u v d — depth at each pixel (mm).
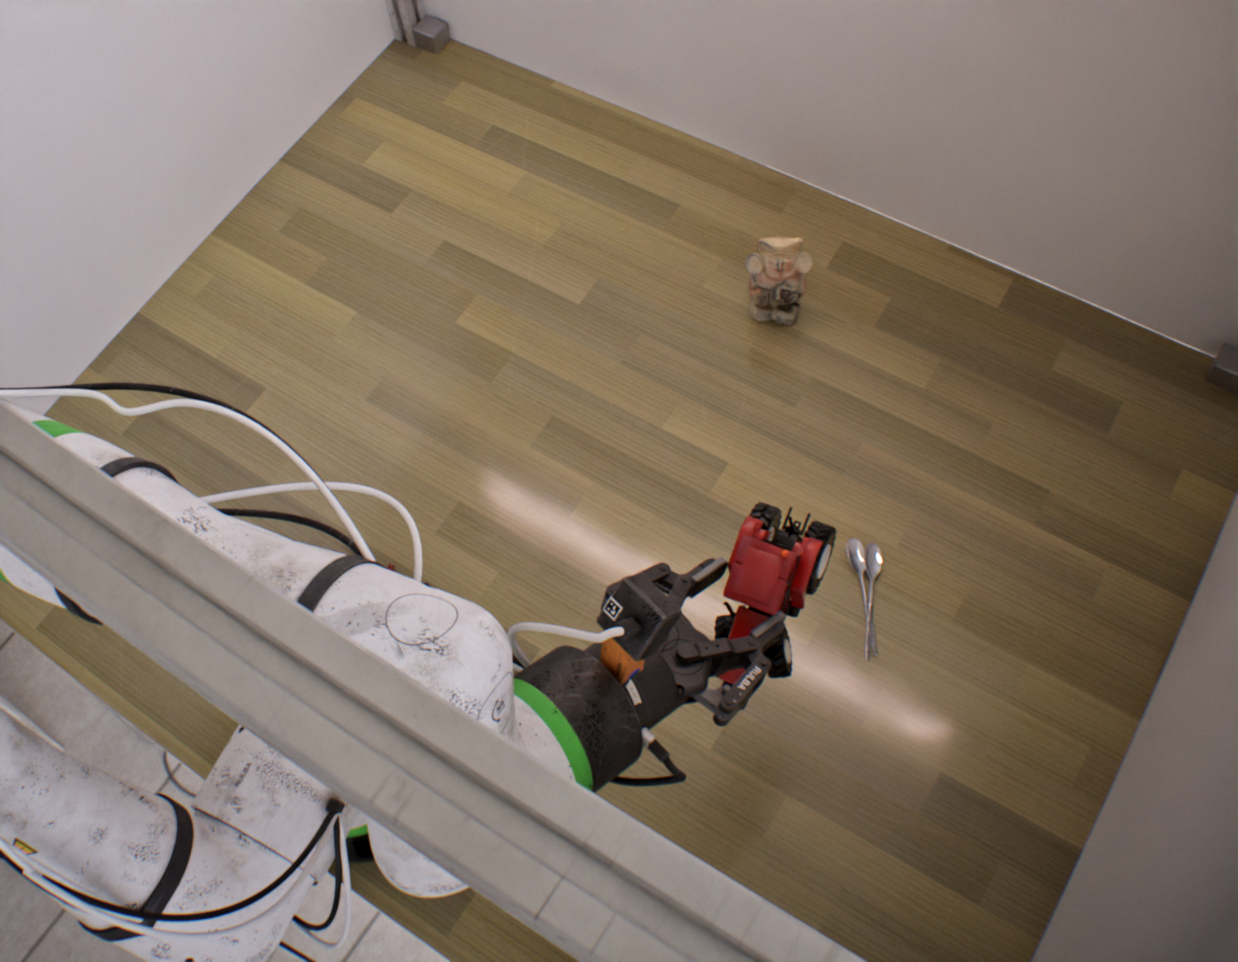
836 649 1368
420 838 381
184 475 1594
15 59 1391
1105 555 1383
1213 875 712
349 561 822
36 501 474
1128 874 948
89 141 1539
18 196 1480
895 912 1212
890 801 1272
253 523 1545
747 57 1610
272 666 426
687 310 1635
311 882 1129
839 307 1608
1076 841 1223
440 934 1257
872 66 1493
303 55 1812
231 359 1683
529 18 1812
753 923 354
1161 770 1034
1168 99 1272
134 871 1009
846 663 1358
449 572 1478
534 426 1570
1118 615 1344
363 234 1771
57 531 455
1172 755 1020
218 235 1804
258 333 1701
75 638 1488
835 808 1276
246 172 1818
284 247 1776
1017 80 1376
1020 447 1469
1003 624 1357
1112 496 1420
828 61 1530
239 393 1652
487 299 1684
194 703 1426
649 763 1327
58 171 1517
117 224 1642
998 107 1422
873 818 1265
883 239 1657
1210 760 873
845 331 1588
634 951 354
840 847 1254
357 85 1933
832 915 1219
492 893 376
